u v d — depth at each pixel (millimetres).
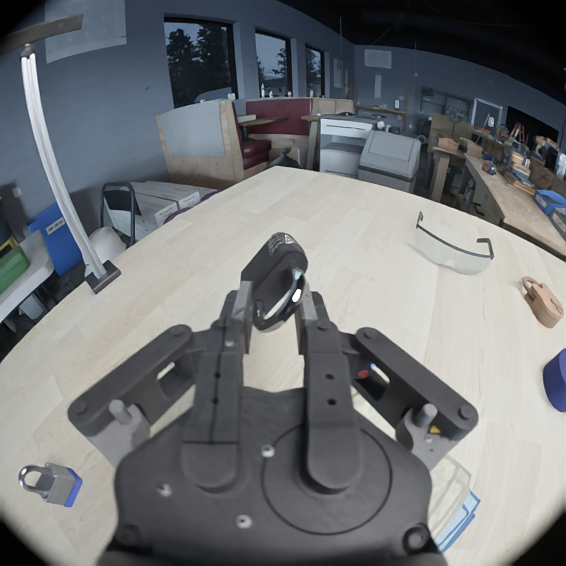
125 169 2172
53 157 194
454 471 112
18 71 564
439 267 326
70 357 228
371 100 6332
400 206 486
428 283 302
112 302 303
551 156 1056
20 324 1231
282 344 248
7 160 954
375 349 81
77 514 89
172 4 1316
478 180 886
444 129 3831
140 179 2398
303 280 113
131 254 393
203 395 57
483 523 73
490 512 79
